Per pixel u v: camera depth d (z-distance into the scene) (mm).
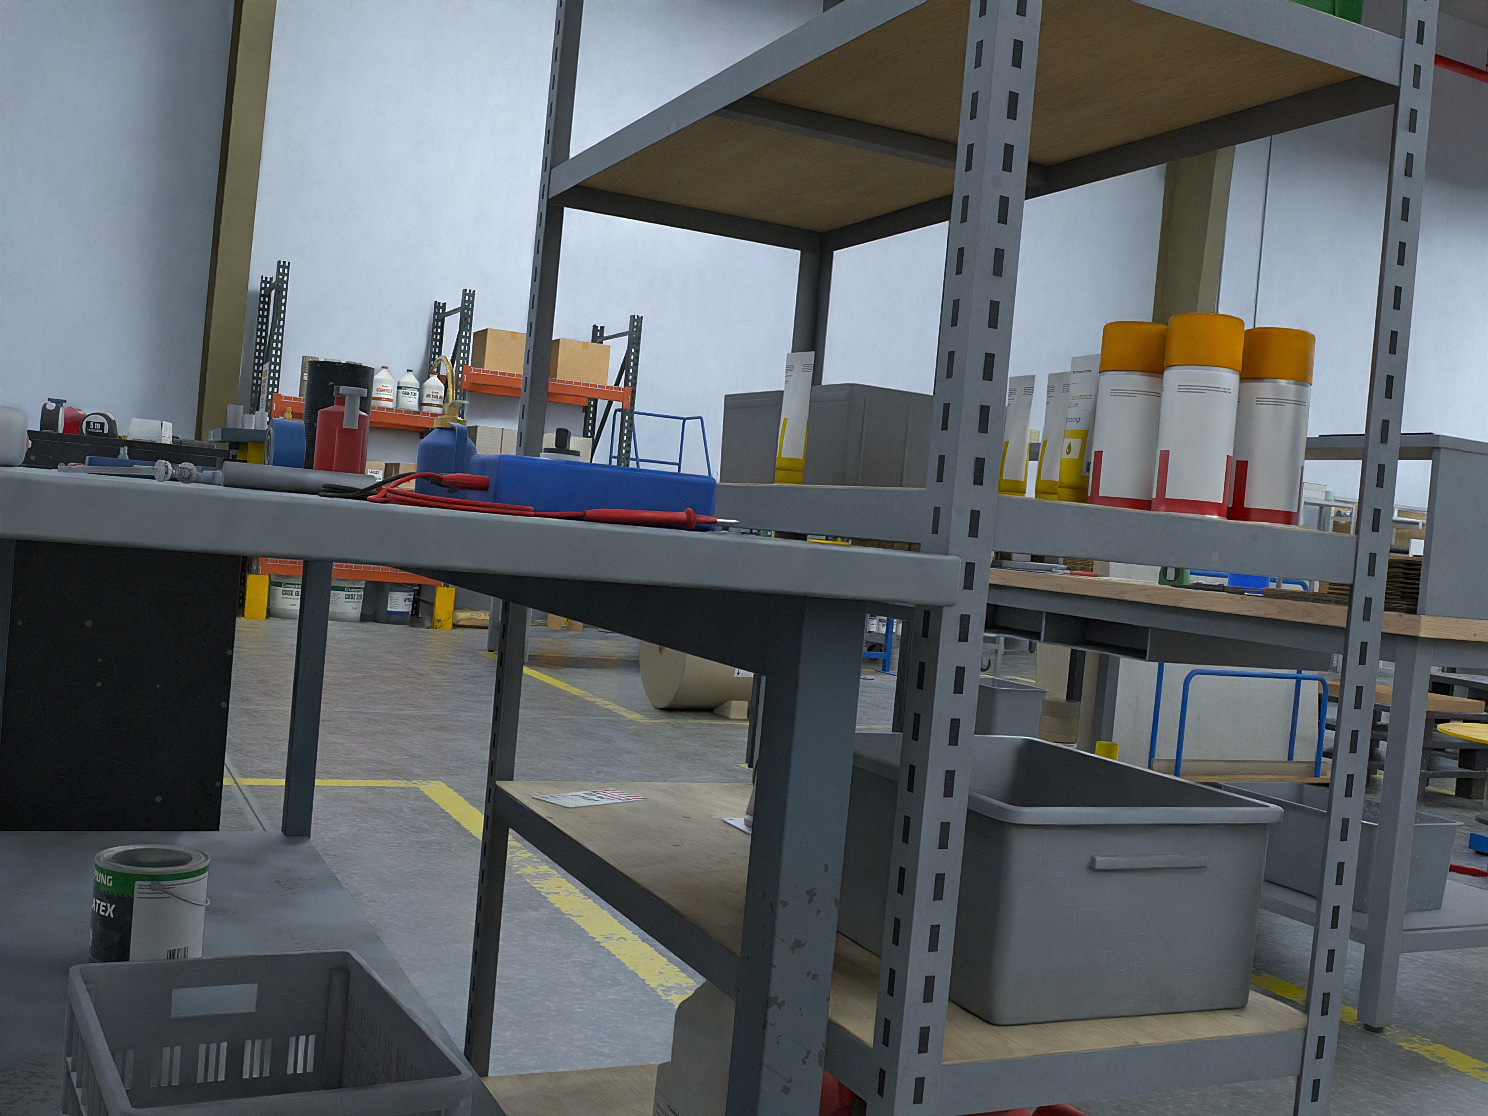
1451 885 3552
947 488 1068
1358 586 1243
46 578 2803
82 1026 1377
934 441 1088
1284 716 6581
